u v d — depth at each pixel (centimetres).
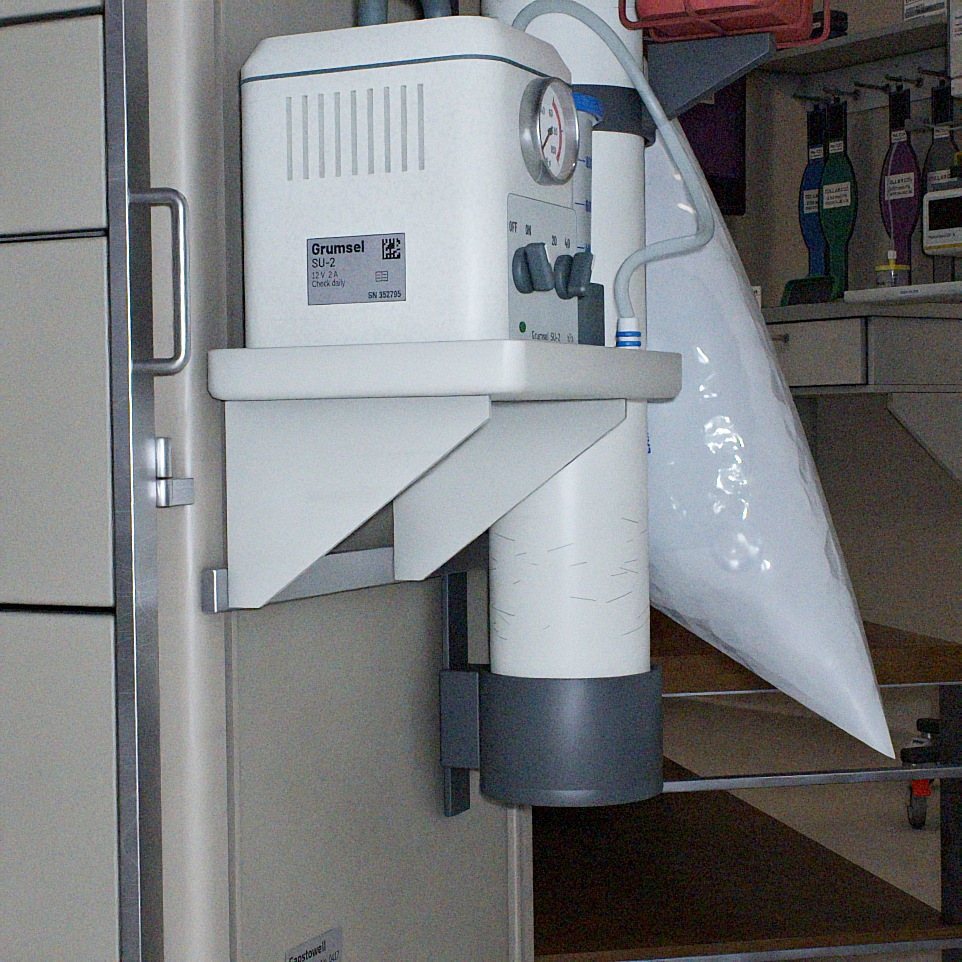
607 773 126.9
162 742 108.8
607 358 108.6
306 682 119.7
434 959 135.6
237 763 111.2
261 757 114.9
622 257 128.0
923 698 409.5
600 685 126.6
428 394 100.1
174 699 108.3
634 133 127.7
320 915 121.2
